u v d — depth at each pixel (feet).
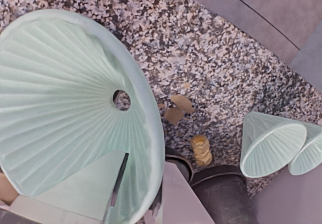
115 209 0.371
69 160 0.480
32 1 0.618
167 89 0.991
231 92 1.088
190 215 0.285
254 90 1.115
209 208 1.306
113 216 0.362
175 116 1.100
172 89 0.997
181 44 0.866
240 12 3.650
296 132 1.058
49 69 0.415
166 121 1.110
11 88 0.395
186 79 0.980
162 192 0.321
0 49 0.322
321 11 3.900
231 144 1.357
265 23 3.885
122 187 0.384
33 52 0.358
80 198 0.258
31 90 0.426
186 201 0.311
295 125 0.963
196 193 1.401
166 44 0.852
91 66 0.428
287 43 4.290
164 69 0.923
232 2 3.498
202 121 1.169
